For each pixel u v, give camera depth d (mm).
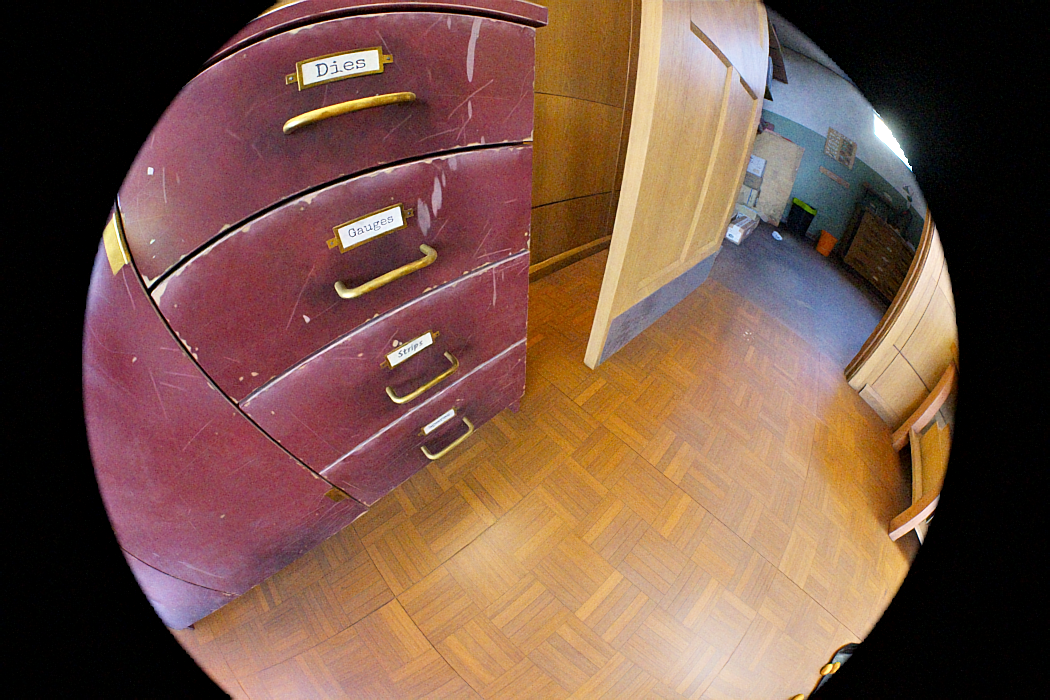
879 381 635
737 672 264
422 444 484
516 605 434
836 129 1259
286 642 299
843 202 1821
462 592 448
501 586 459
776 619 324
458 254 314
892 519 331
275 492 288
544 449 664
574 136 813
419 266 249
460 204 274
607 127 874
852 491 482
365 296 262
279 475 283
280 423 255
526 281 429
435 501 573
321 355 258
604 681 318
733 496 556
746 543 472
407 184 222
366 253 236
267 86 84
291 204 160
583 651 367
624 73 719
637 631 384
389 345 319
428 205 250
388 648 351
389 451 428
